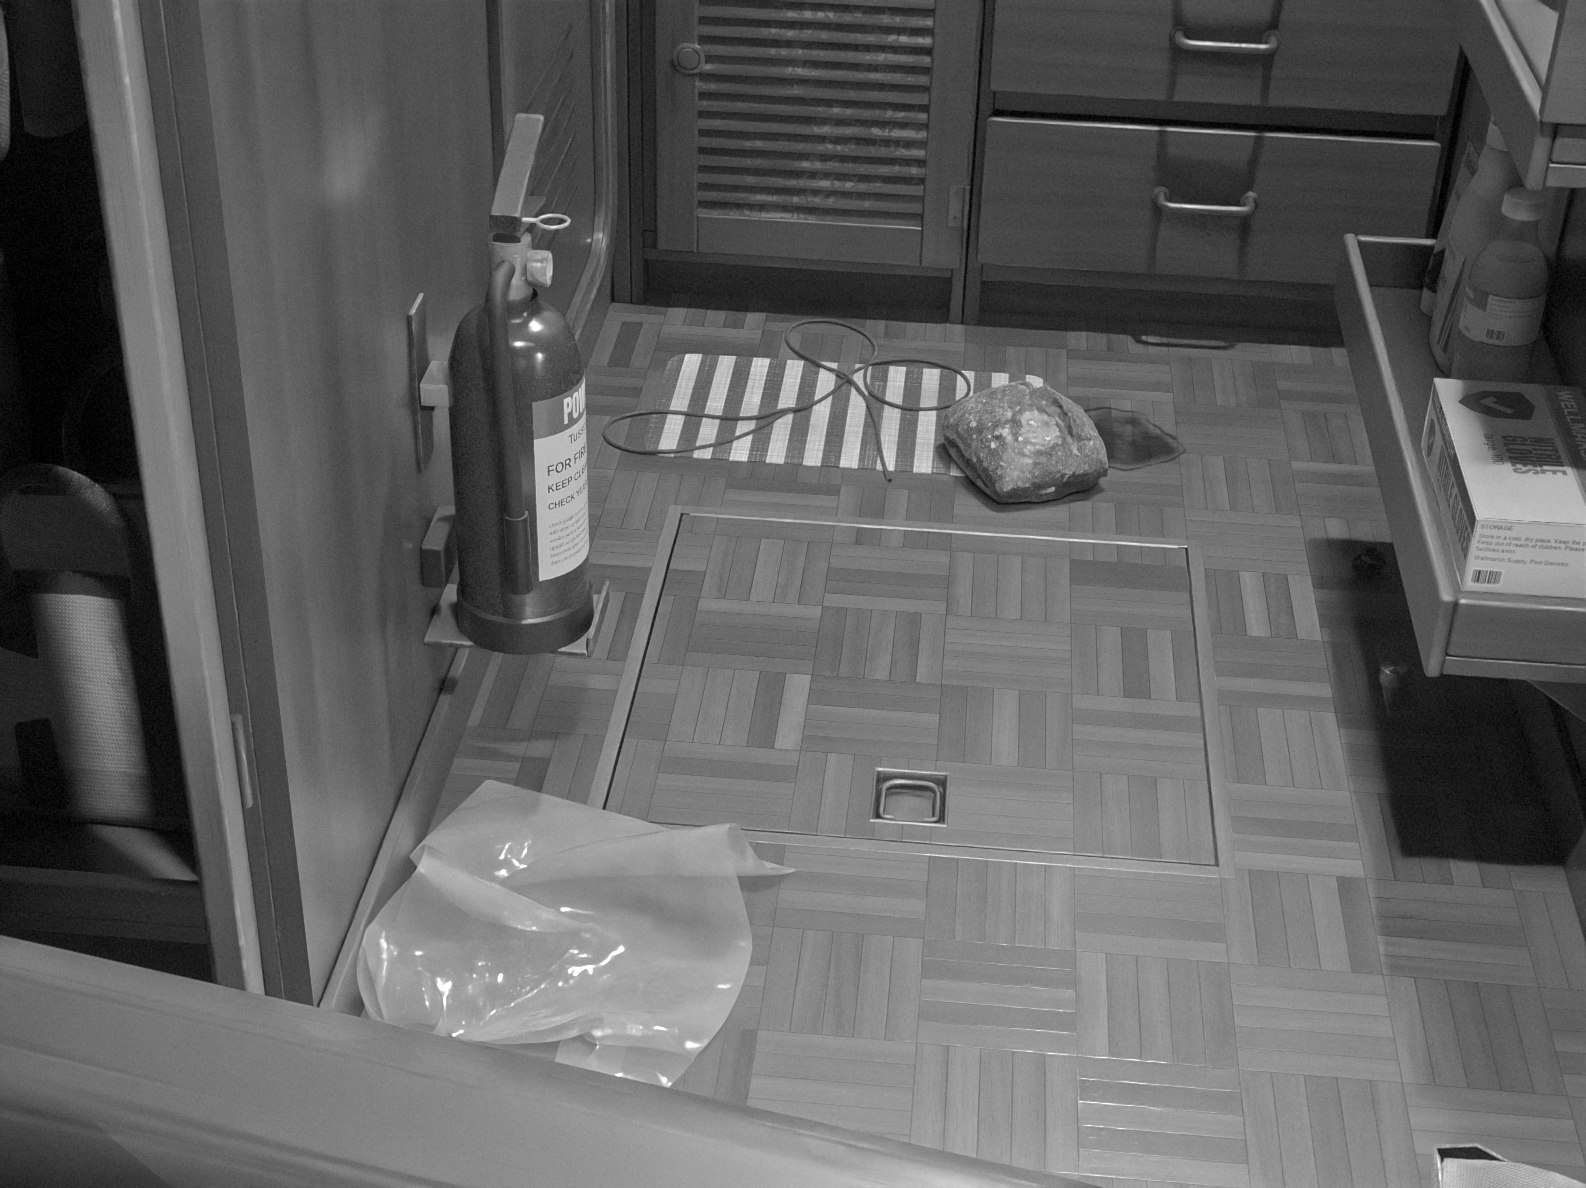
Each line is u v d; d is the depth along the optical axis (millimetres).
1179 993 1805
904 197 2710
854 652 2196
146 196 860
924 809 2020
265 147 1411
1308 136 2620
